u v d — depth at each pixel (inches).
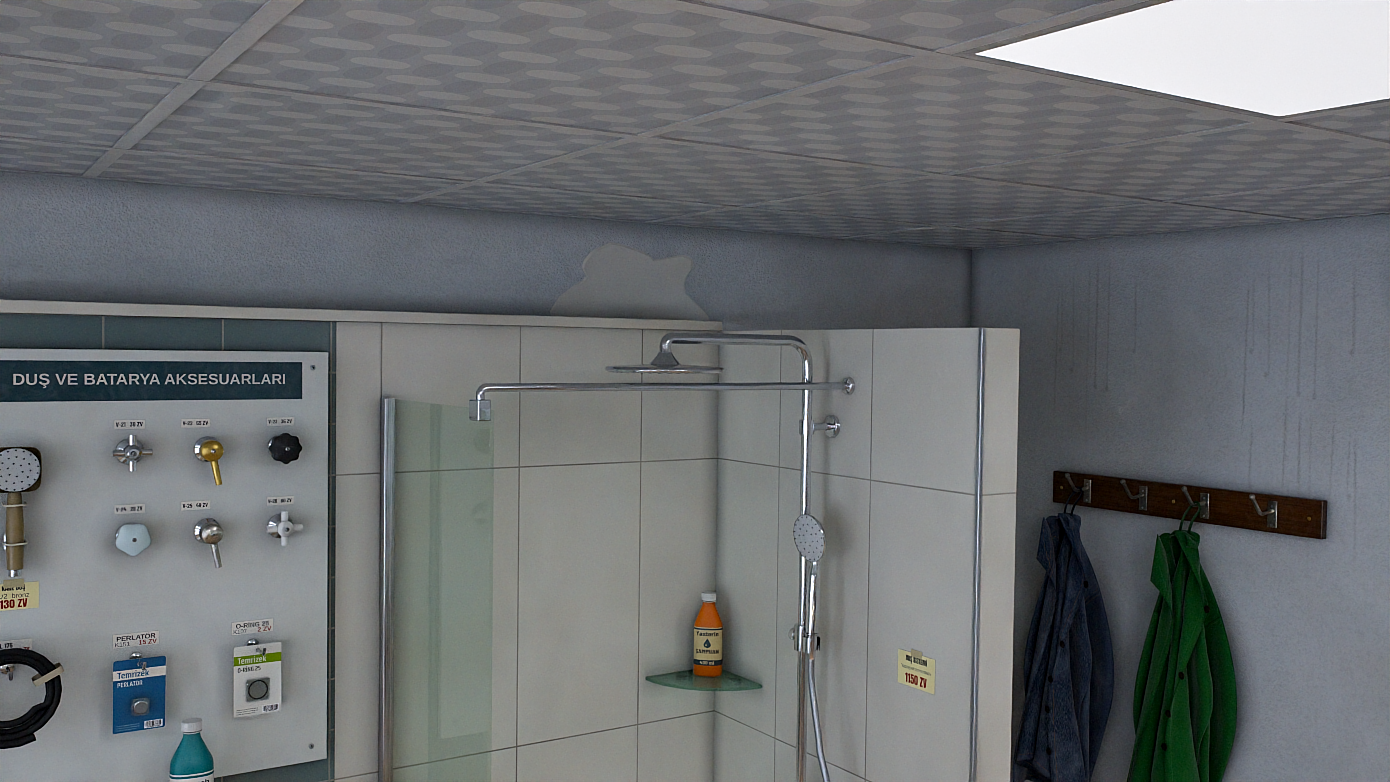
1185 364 115.57
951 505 87.50
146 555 85.34
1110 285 122.70
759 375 107.04
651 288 115.33
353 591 94.23
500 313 107.01
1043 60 49.78
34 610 81.63
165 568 86.05
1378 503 100.52
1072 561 121.85
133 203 90.54
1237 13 42.64
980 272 137.49
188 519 86.78
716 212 106.05
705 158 76.68
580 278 111.23
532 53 50.22
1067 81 53.39
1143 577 119.62
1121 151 72.05
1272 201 93.72
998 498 86.39
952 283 137.05
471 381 99.01
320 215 98.13
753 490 107.88
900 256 132.62
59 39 48.83
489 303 106.40
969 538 86.04
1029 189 88.88
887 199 95.61
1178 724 109.54
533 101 59.86
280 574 90.44
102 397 83.46
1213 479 113.17
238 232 94.70
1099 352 123.87
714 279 119.32
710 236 118.90
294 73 54.50
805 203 98.80
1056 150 71.89
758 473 107.24
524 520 102.02
